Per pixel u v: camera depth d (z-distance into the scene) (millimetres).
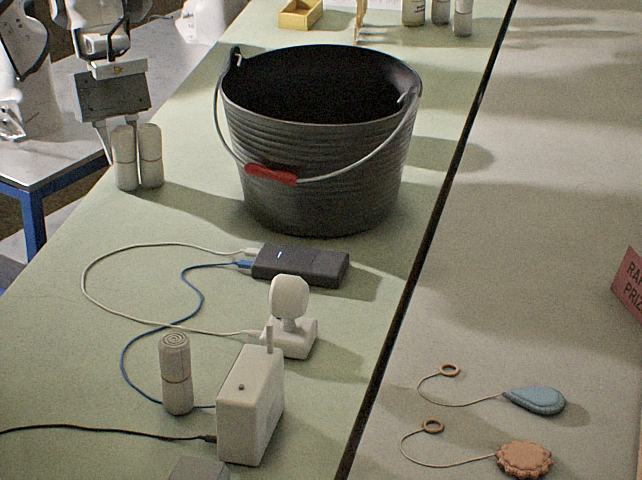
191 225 2231
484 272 2103
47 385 1845
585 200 2308
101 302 2027
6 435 1751
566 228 2224
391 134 2079
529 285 2070
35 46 2791
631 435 1753
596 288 2063
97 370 1876
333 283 2053
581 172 2398
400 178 2221
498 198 2313
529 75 2775
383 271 2105
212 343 1934
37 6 5202
